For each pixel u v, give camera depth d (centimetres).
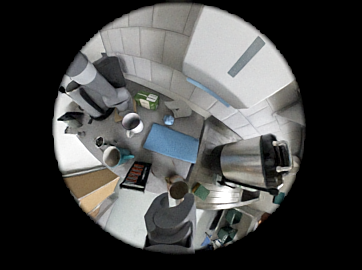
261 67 6.9
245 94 14.1
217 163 30.5
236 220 56.4
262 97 11.5
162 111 39.9
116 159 22.1
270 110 19.1
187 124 41.7
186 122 42.0
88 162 40.9
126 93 23.2
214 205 26.5
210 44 8.7
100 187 34.0
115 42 16.0
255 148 16.0
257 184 12.2
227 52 8.6
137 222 50.7
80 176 25.1
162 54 21.6
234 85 14.0
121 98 22.3
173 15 7.5
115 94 18.0
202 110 44.6
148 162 27.8
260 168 12.0
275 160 8.7
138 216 56.8
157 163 28.9
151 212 6.0
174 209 7.0
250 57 6.9
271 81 7.4
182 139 36.1
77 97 10.9
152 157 29.2
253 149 16.6
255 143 17.1
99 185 35.9
